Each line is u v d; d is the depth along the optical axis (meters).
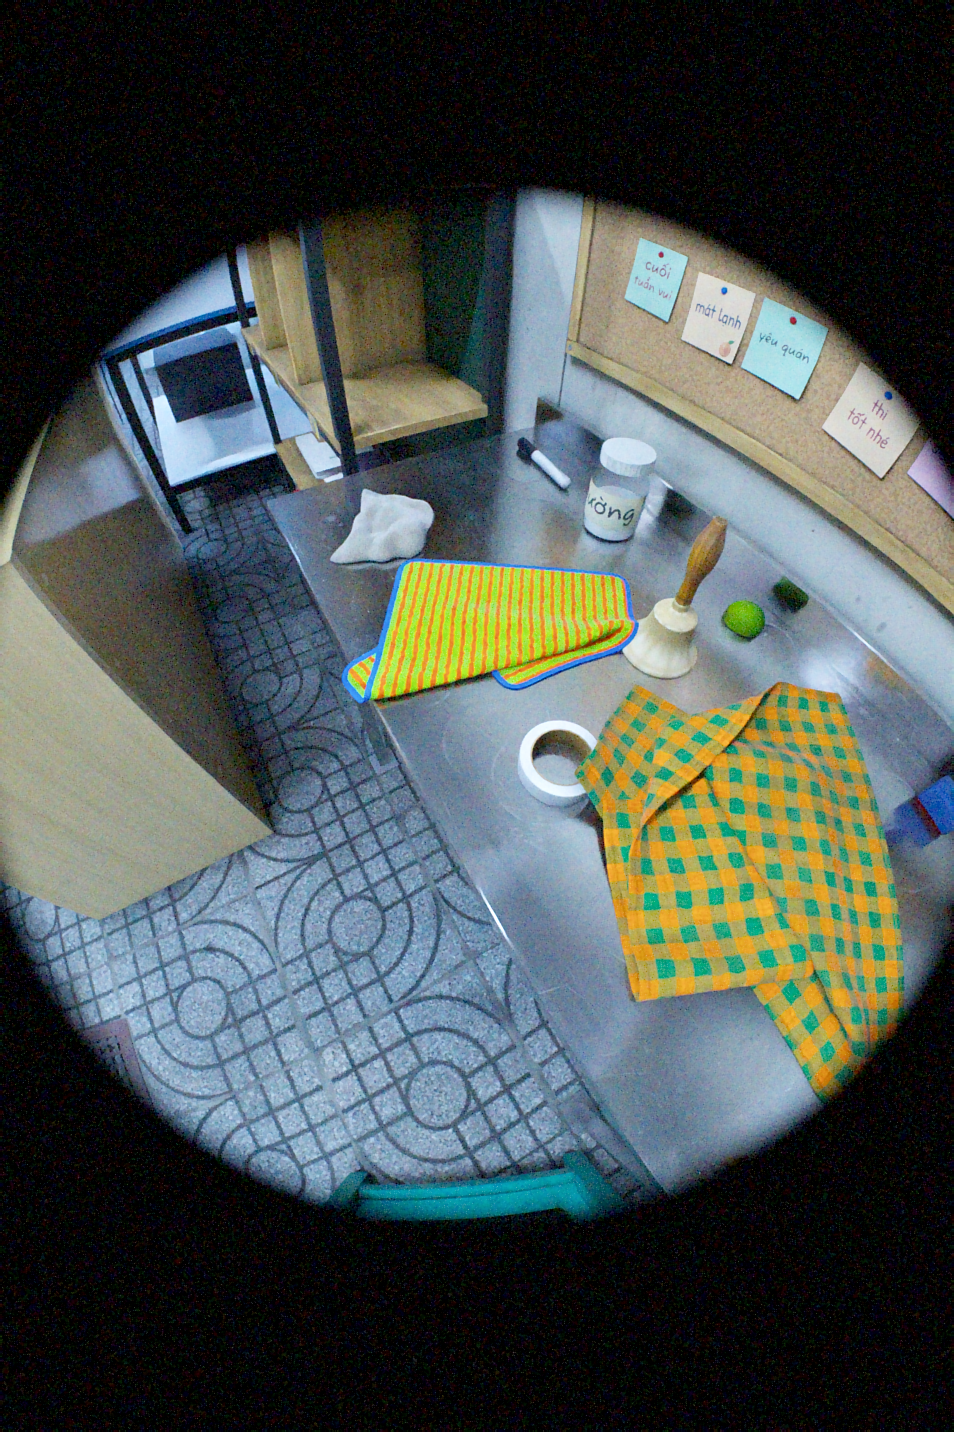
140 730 0.688
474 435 0.911
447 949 1.027
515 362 0.740
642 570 0.554
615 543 0.581
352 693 0.442
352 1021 0.937
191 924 1.026
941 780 0.369
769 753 0.394
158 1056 0.859
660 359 0.499
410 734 0.419
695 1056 0.285
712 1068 0.281
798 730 0.432
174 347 1.862
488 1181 0.693
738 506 0.517
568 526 0.598
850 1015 0.274
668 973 0.301
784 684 0.440
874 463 0.353
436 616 0.493
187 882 1.080
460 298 0.735
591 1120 0.736
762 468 0.469
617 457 0.501
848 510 0.394
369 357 0.872
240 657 1.473
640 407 0.572
